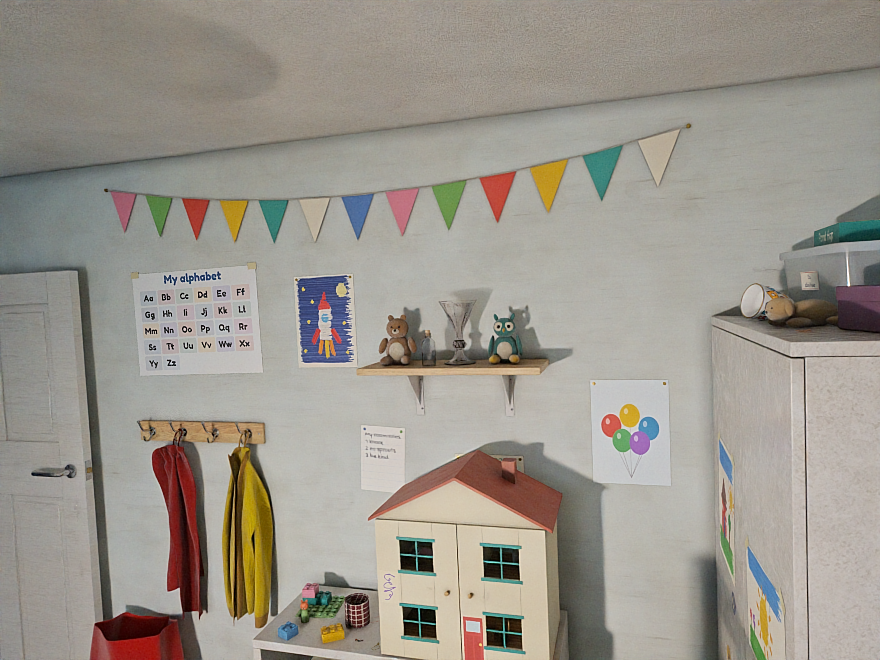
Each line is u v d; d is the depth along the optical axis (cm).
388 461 192.1
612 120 167.3
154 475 217.9
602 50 130.8
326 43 121.1
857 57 141.9
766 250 158.7
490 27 117.0
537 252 175.2
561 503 177.8
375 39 120.2
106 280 218.4
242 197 200.9
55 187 222.2
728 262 161.4
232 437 206.0
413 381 181.8
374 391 192.1
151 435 214.1
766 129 157.0
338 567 199.5
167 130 176.5
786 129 155.7
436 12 109.8
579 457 175.5
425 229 184.1
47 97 145.2
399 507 156.3
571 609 178.9
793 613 89.9
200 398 210.4
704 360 164.6
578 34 122.0
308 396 198.7
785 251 157.5
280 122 173.3
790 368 87.7
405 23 113.7
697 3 110.8
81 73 131.3
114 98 147.7
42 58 122.7
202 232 206.0
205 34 114.8
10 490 224.2
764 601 108.4
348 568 198.5
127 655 194.0
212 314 206.8
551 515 152.6
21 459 221.8
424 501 154.3
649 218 166.2
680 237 164.3
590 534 176.0
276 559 205.9
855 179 152.2
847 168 152.5
